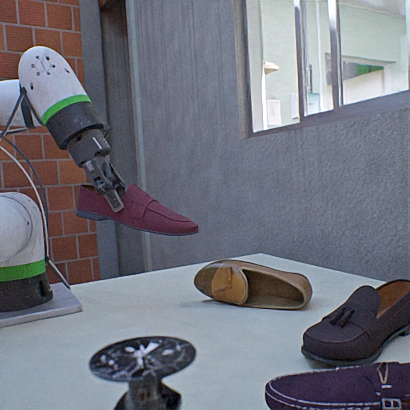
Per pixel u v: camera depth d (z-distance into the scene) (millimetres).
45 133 3229
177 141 2331
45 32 3211
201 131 2084
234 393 522
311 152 1430
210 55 1951
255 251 1765
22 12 3125
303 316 784
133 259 3709
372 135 1210
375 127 1199
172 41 2284
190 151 2204
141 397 288
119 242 3641
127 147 3661
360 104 1304
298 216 1514
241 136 1797
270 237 1667
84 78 3362
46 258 957
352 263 1314
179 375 579
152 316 837
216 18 1881
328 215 1386
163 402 296
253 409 484
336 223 1358
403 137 1125
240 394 519
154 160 2641
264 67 2014
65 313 880
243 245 1840
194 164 2177
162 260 2662
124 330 768
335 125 1328
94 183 756
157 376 265
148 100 2646
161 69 2438
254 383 544
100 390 550
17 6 3111
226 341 688
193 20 2064
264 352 637
